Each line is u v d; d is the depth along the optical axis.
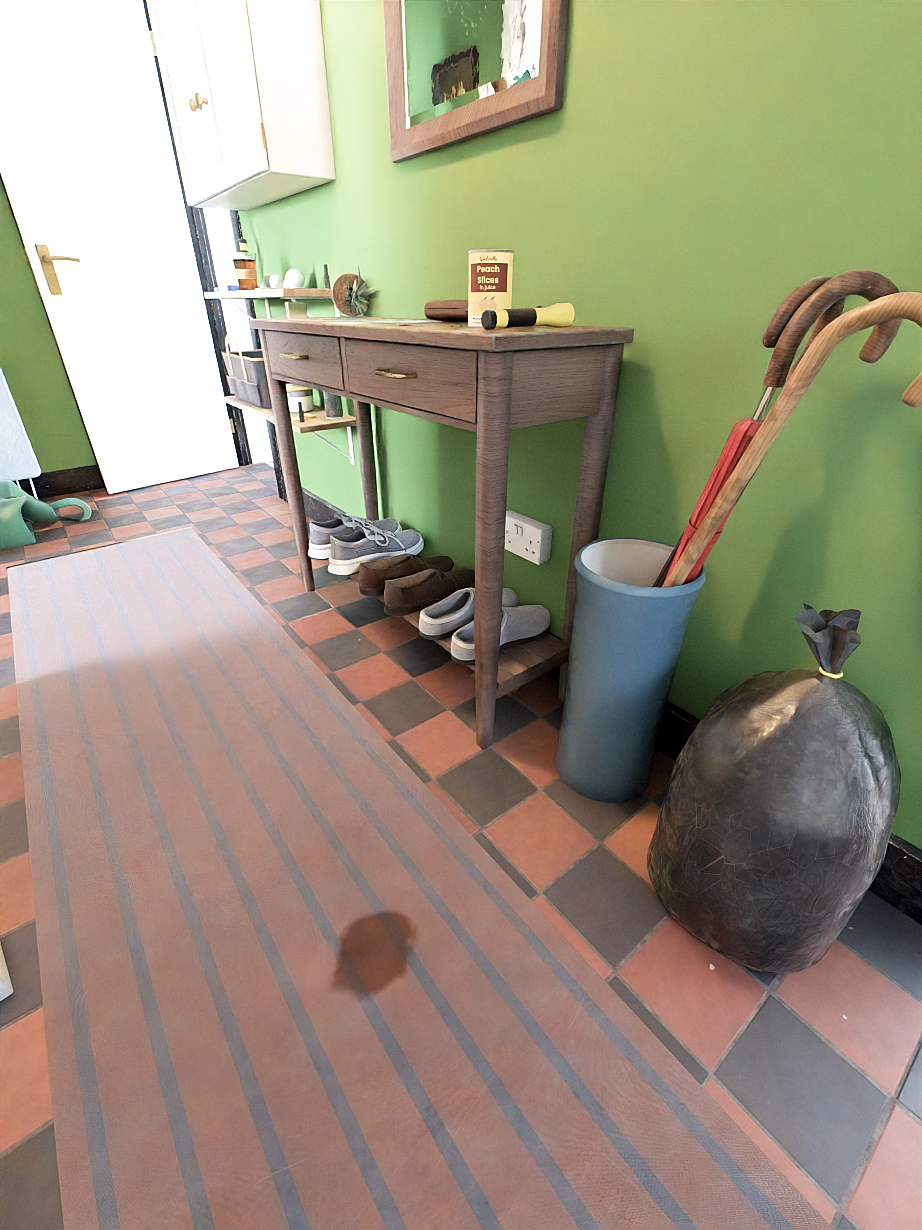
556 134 0.909
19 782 1.071
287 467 1.549
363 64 1.227
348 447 1.896
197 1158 0.595
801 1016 0.718
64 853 0.929
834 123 0.627
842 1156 0.597
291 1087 0.651
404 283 1.361
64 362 2.345
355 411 1.641
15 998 0.736
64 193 2.152
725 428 0.841
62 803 1.022
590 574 0.831
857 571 0.757
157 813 1.002
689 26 0.709
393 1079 0.658
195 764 1.109
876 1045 0.687
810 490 0.772
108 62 2.105
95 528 2.271
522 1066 0.669
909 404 0.532
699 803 0.709
